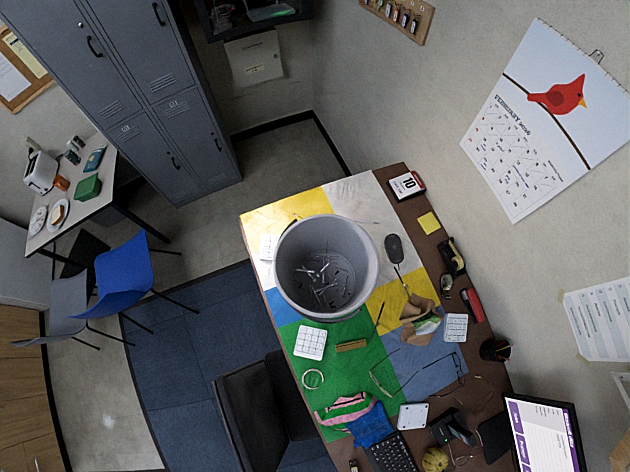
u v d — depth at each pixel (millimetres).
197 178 1611
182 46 775
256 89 1619
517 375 661
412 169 1008
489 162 575
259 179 1884
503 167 532
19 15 303
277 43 1242
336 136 1753
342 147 1730
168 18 635
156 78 847
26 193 1181
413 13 505
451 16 438
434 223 930
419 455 627
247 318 1523
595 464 299
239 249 1687
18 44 497
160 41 703
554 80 292
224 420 578
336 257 877
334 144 1870
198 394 1331
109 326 1463
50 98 827
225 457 1172
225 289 1589
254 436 605
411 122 869
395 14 581
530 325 579
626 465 122
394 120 974
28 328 1188
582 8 175
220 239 1713
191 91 1009
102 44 572
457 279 857
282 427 850
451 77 570
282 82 1648
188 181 1594
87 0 406
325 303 829
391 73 828
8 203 1115
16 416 772
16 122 773
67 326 1031
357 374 750
